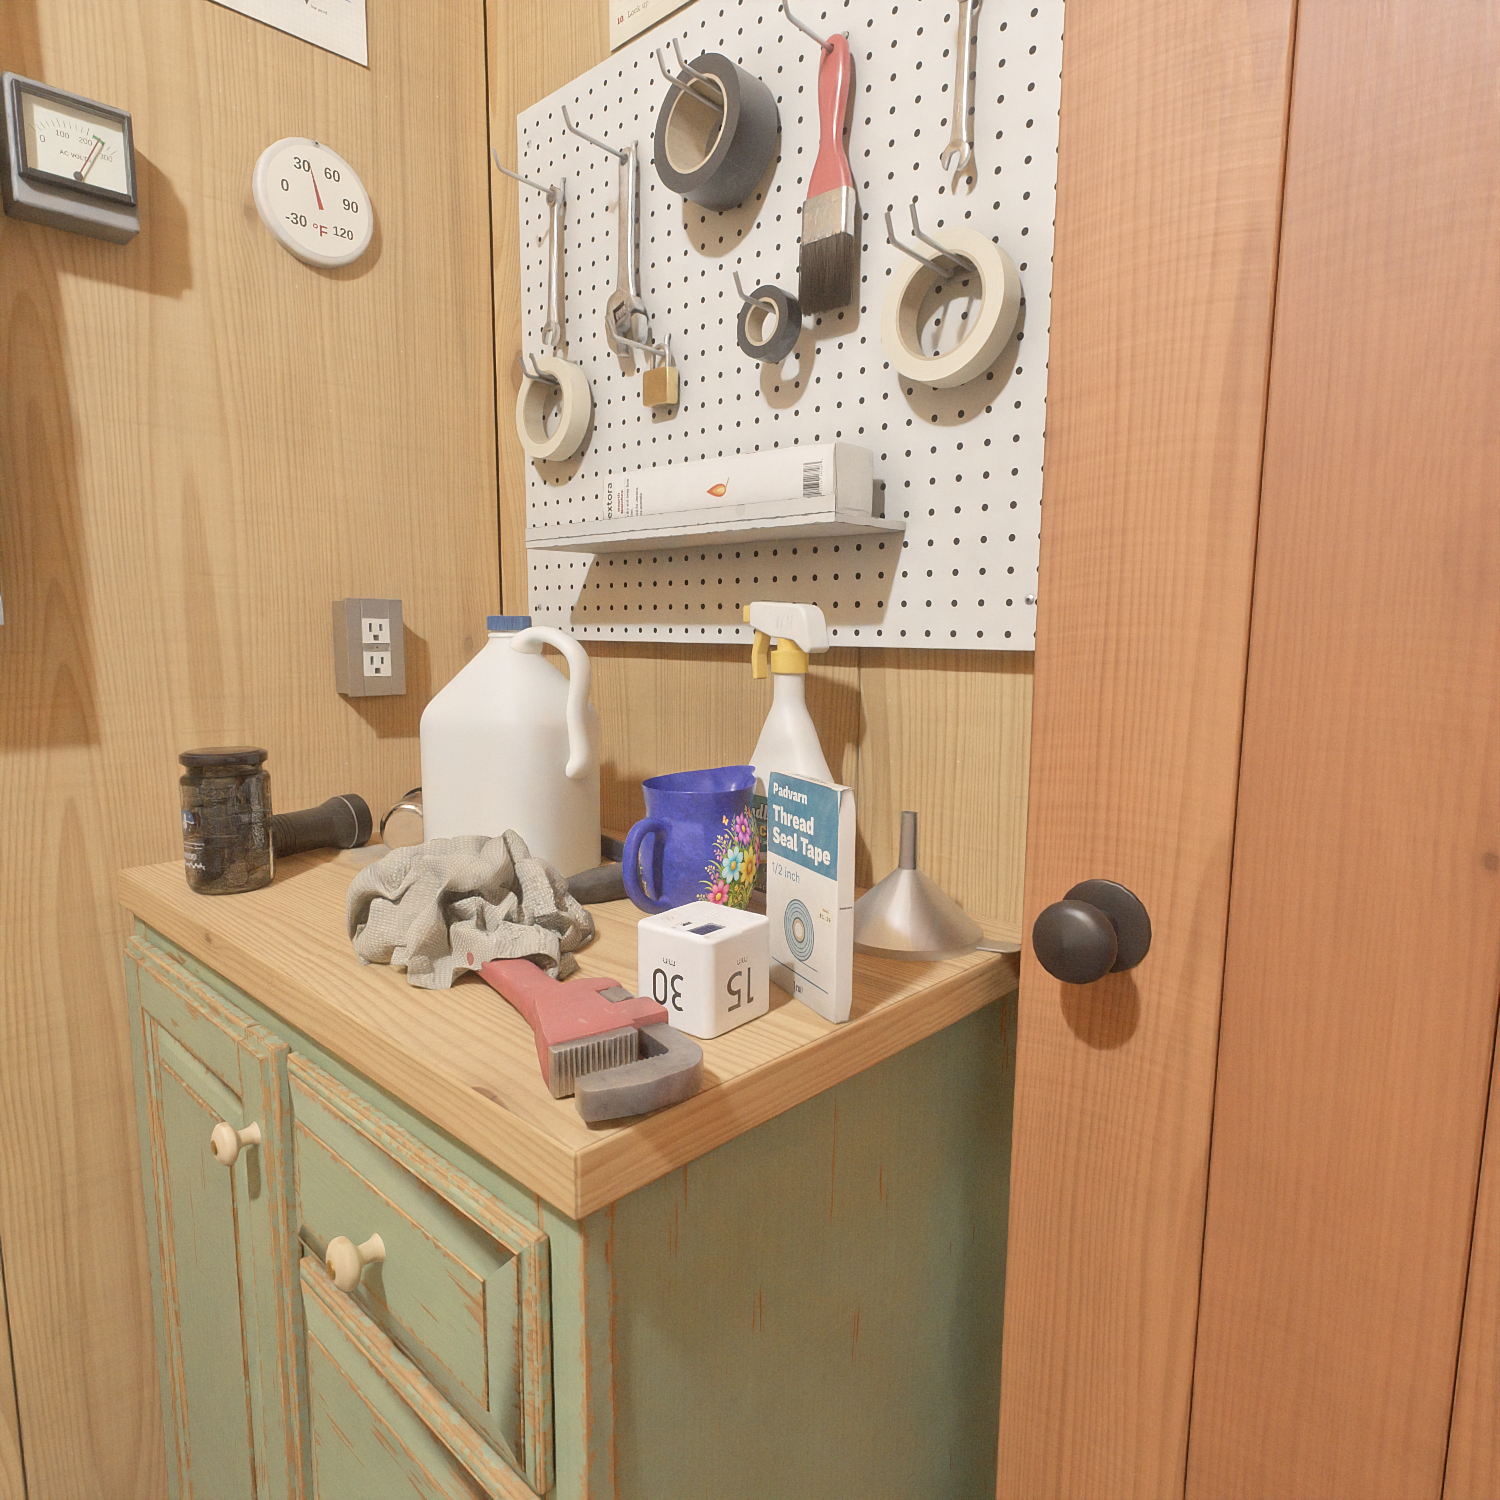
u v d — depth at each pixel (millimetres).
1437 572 518
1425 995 540
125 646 1016
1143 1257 663
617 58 1038
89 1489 1071
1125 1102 660
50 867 988
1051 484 653
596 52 1096
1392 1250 563
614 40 1069
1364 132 520
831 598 909
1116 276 612
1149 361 604
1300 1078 587
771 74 899
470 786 914
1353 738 551
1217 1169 624
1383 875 548
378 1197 604
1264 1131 603
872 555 872
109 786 1018
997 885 844
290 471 1117
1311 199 539
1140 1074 652
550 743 917
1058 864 676
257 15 1044
